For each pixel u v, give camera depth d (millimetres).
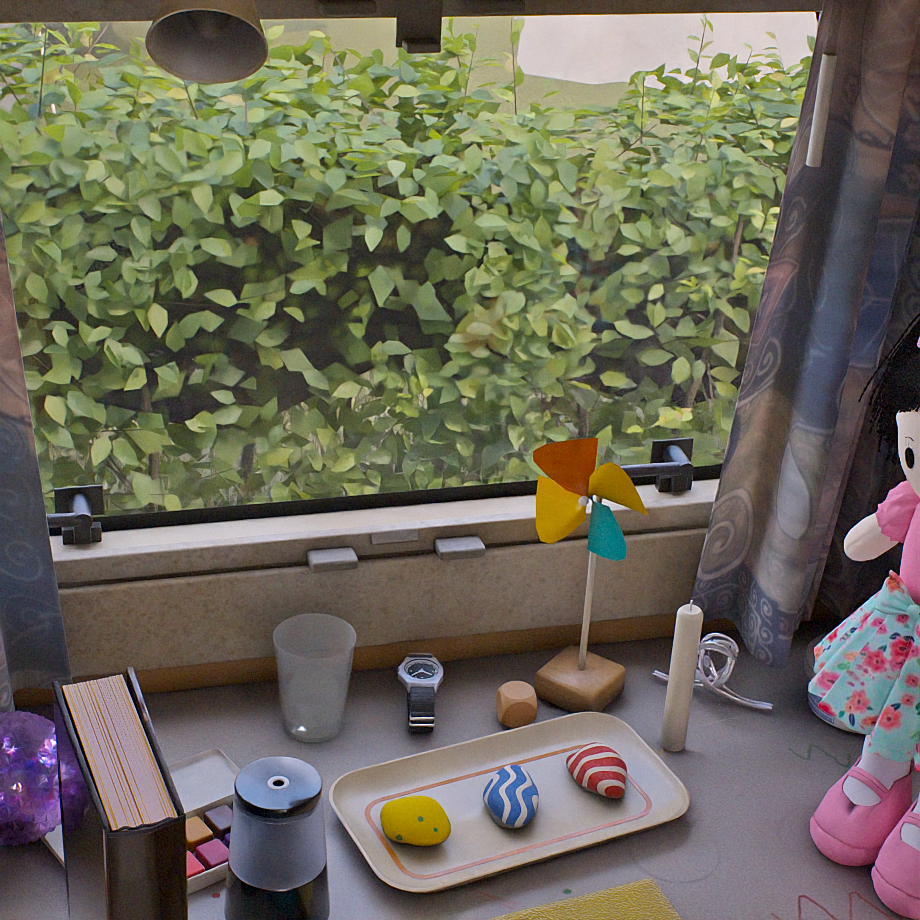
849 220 1360
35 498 1343
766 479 1515
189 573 1468
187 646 1485
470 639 1575
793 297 1452
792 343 1461
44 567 1376
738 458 1506
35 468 1328
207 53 1038
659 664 1597
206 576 1462
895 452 1308
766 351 1473
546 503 1464
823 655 1340
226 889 1257
